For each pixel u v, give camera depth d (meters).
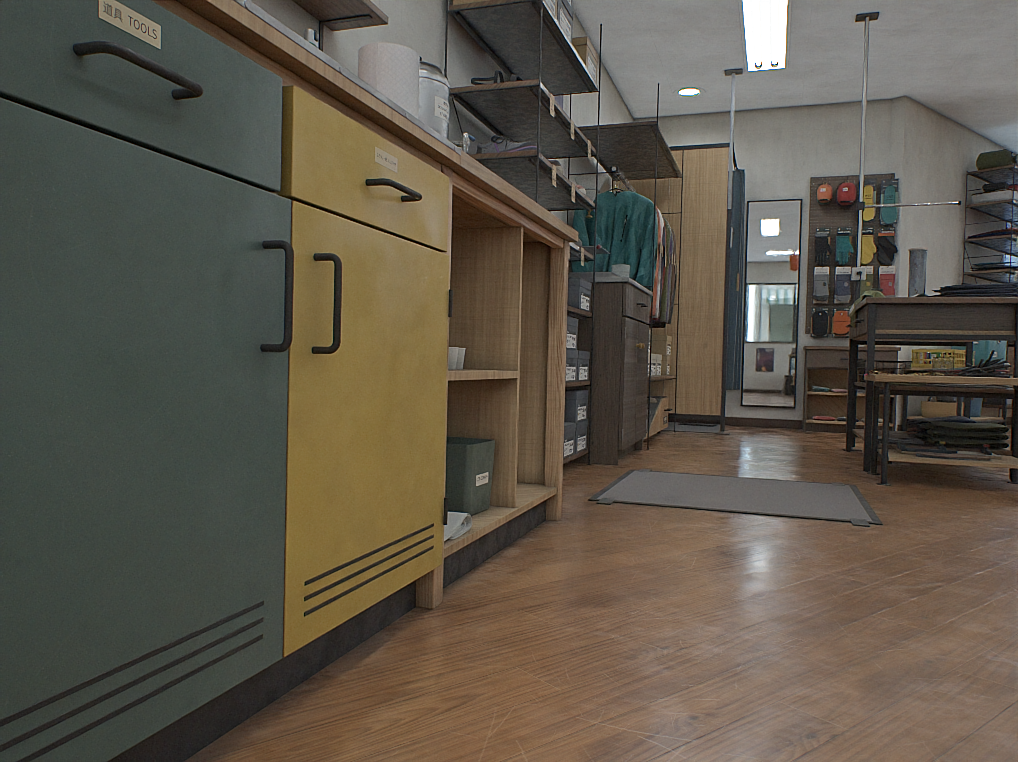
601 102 5.131
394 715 0.981
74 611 0.655
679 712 1.011
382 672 1.115
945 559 1.880
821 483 3.062
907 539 2.094
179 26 0.748
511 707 1.013
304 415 0.969
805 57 4.956
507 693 1.055
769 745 0.928
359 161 1.076
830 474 3.365
